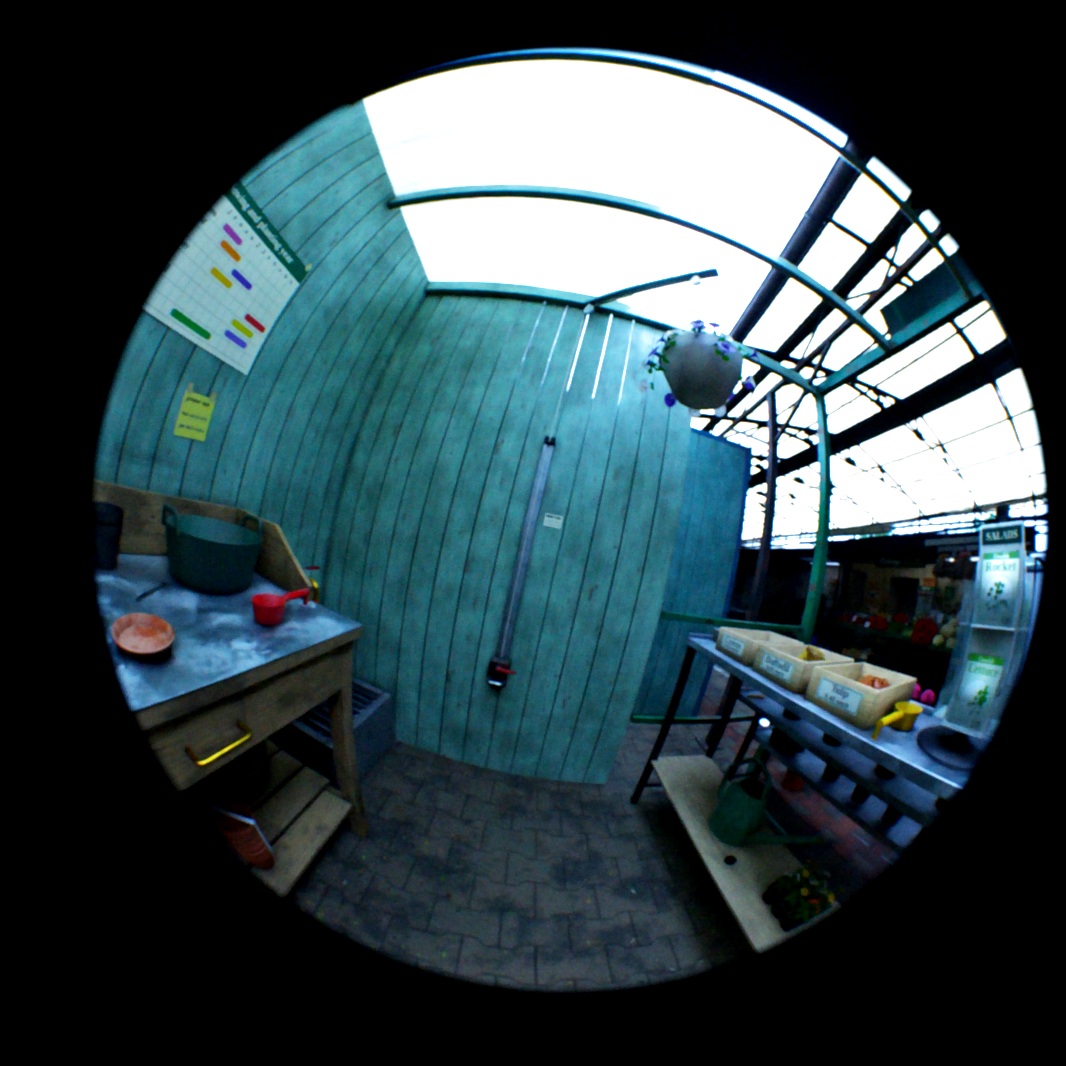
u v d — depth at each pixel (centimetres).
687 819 61.5
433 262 109.2
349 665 54.6
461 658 112.0
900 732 22.4
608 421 124.4
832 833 45.3
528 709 111.7
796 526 675.2
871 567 555.9
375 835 47.6
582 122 34.4
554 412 123.3
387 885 28.7
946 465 177.9
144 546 19.4
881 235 37.3
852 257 67.2
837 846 35.5
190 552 26.5
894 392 170.3
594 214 79.3
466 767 105.8
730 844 45.4
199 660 16.1
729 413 291.9
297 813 30.0
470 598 114.6
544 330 126.8
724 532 209.1
